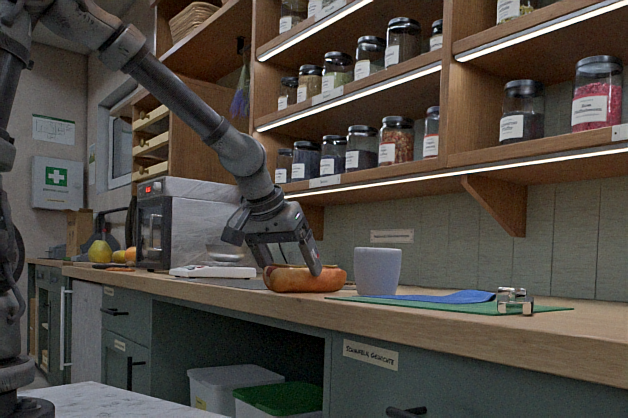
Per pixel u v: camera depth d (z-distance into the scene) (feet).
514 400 1.817
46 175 14.873
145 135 7.908
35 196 14.735
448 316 1.987
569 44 3.293
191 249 5.630
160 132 7.941
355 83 4.336
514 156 3.163
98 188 15.024
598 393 1.590
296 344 5.705
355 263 3.177
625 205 3.600
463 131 3.657
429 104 4.614
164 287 4.276
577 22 3.002
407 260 5.227
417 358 2.175
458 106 3.612
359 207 5.807
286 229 2.852
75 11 2.061
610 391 1.562
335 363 2.610
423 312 2.120
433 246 4.960
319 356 5.902
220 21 6.492
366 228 5.714
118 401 2.702
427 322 2.034
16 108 14.737
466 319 1.900
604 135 2.744
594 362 1.526
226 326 5.187
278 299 2.894
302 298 2.714
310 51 5.432
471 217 4.615
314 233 6.248
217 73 8.309
